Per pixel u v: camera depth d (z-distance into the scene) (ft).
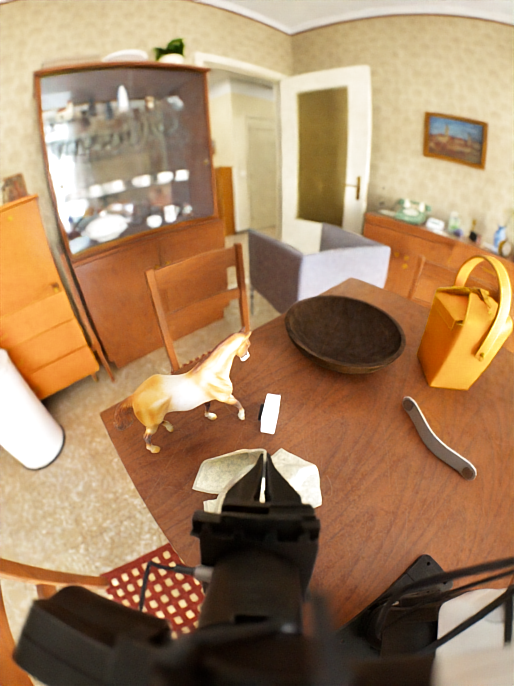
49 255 3.230
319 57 4.347
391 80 3.535
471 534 0.604
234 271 9.500
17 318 3.251
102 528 2.670
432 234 4.043
